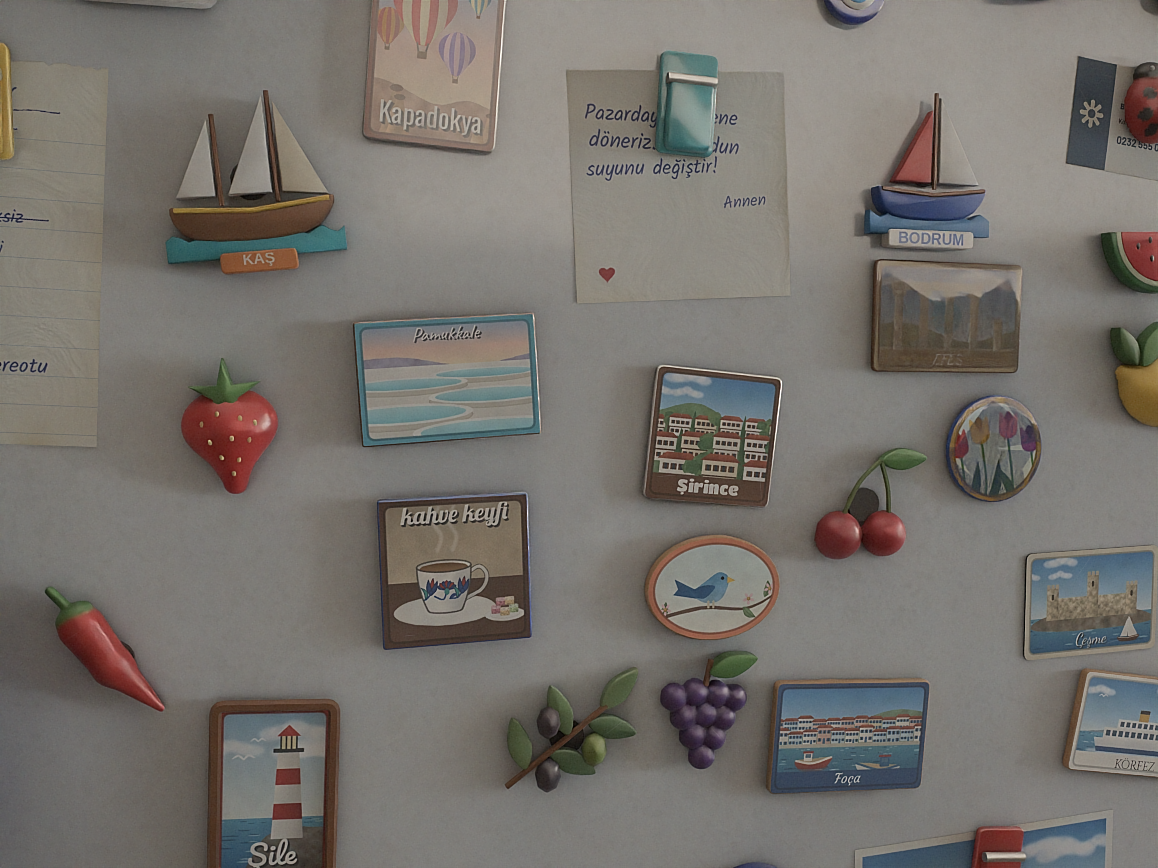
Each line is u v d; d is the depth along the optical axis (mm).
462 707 456
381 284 435
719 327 469
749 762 488
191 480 424
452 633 445
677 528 471
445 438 438
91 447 414
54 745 420
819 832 499
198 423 411
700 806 484
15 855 419
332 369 433
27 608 413
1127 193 510
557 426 456
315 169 425
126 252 412
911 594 500
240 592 431
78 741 422
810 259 476
